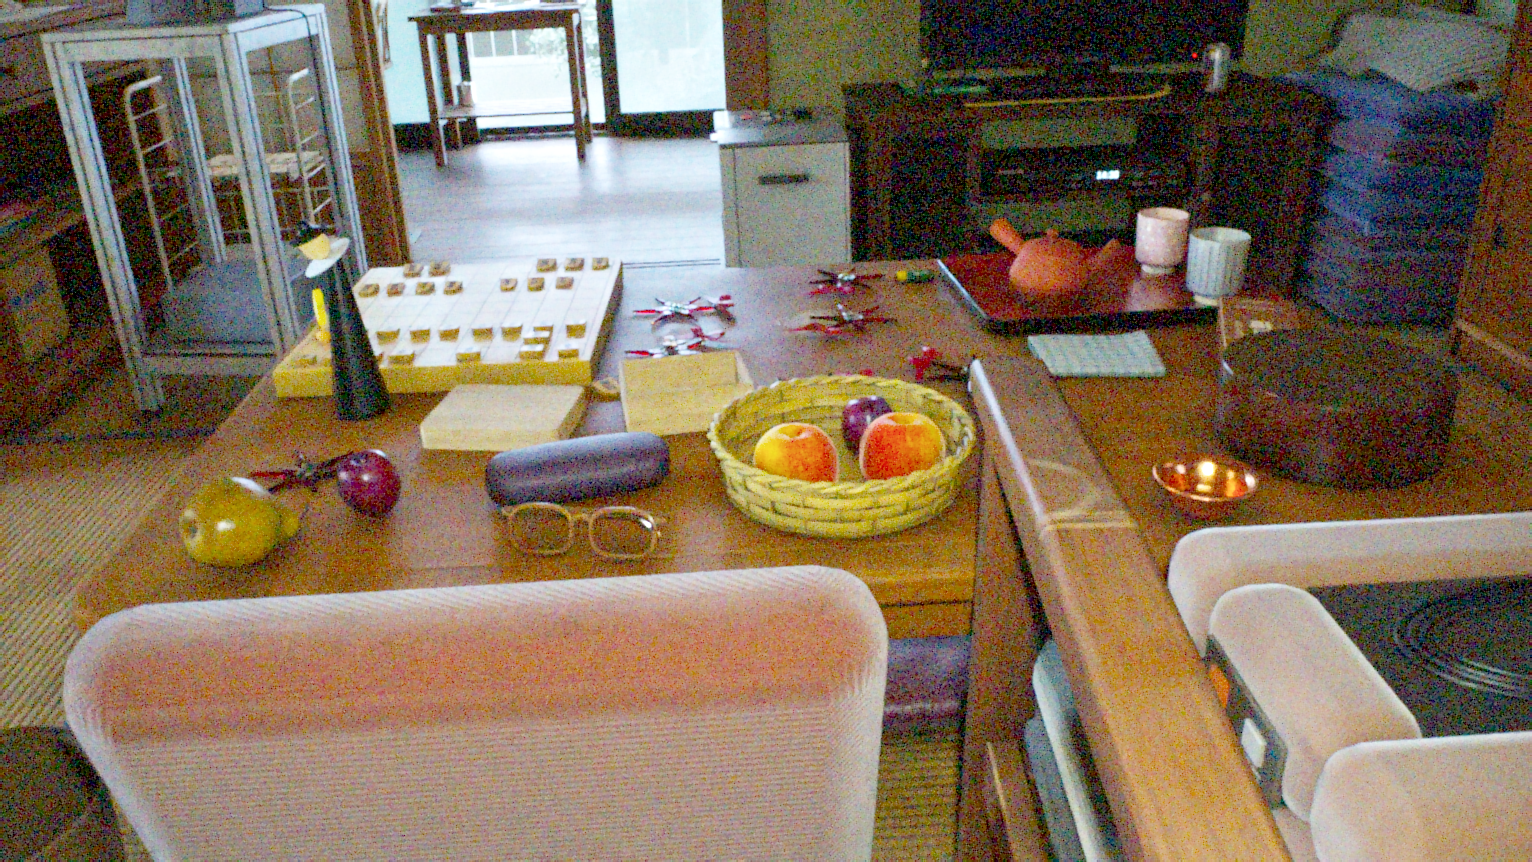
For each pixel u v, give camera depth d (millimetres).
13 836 1102
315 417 1280
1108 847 692
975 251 2755
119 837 1047
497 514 1064
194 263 3199
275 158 2934
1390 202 2577
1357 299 2689
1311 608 687
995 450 760
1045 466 689
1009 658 882
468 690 648
